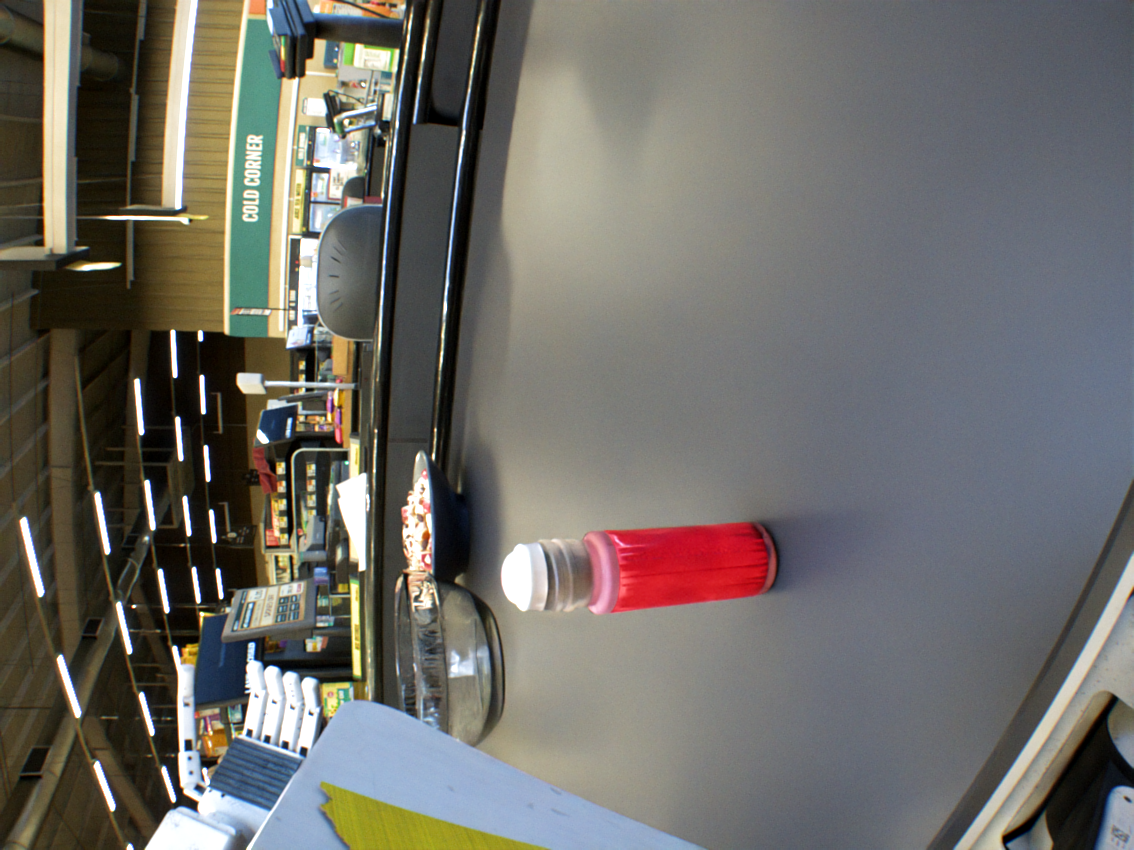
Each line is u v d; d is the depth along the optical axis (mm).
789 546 256
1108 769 406
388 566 1197
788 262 259
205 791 490
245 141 10513
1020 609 157
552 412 544
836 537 230
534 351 596
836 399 232
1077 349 144
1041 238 153
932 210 189
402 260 974
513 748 655
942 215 185
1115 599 173
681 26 340
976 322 175
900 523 202
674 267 350
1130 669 407
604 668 430
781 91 259
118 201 10095
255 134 10530
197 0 9324
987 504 170
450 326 1030
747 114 284
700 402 324
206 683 1852
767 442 272
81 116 9321
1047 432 152
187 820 422
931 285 191
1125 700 407
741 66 287
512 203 690
